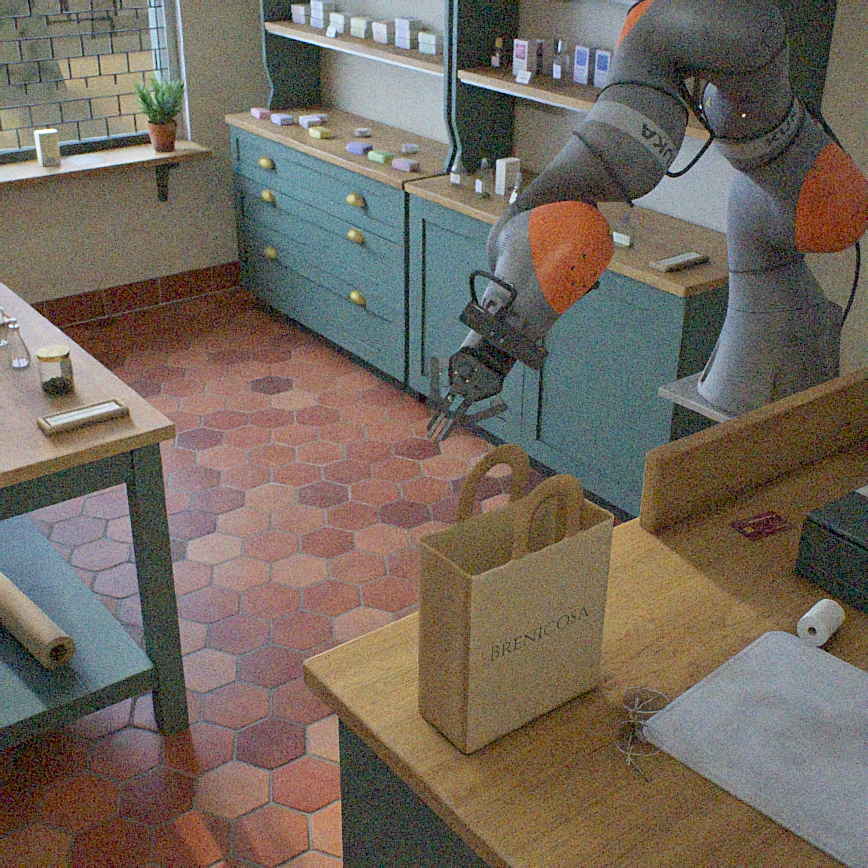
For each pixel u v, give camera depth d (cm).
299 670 289.4
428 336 399.4
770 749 132.2
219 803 249.6
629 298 316.1
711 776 128.3
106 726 270.5
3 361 260.9
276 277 475.6
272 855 237.1
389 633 151.1
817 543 159.1
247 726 271.3
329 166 419.5
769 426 181.6
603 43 355.8
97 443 226.7
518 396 366.8
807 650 148.4
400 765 131.6
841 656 148.0
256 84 498.6
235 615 309.5
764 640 150.1
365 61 457.5
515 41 364.2
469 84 380.6
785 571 164.9
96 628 270.4
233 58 487.9
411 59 393.1
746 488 184.2
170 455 387.6
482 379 159.5
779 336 199.5
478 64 379.8
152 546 245.6
